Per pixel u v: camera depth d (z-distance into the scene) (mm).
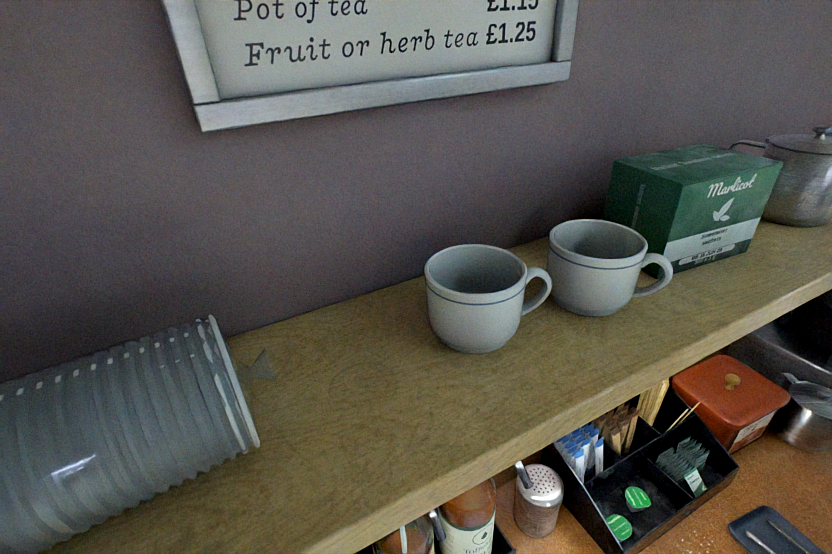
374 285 439
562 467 678
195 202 325
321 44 309
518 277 357
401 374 336
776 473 739
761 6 526
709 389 763
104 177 291
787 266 444
